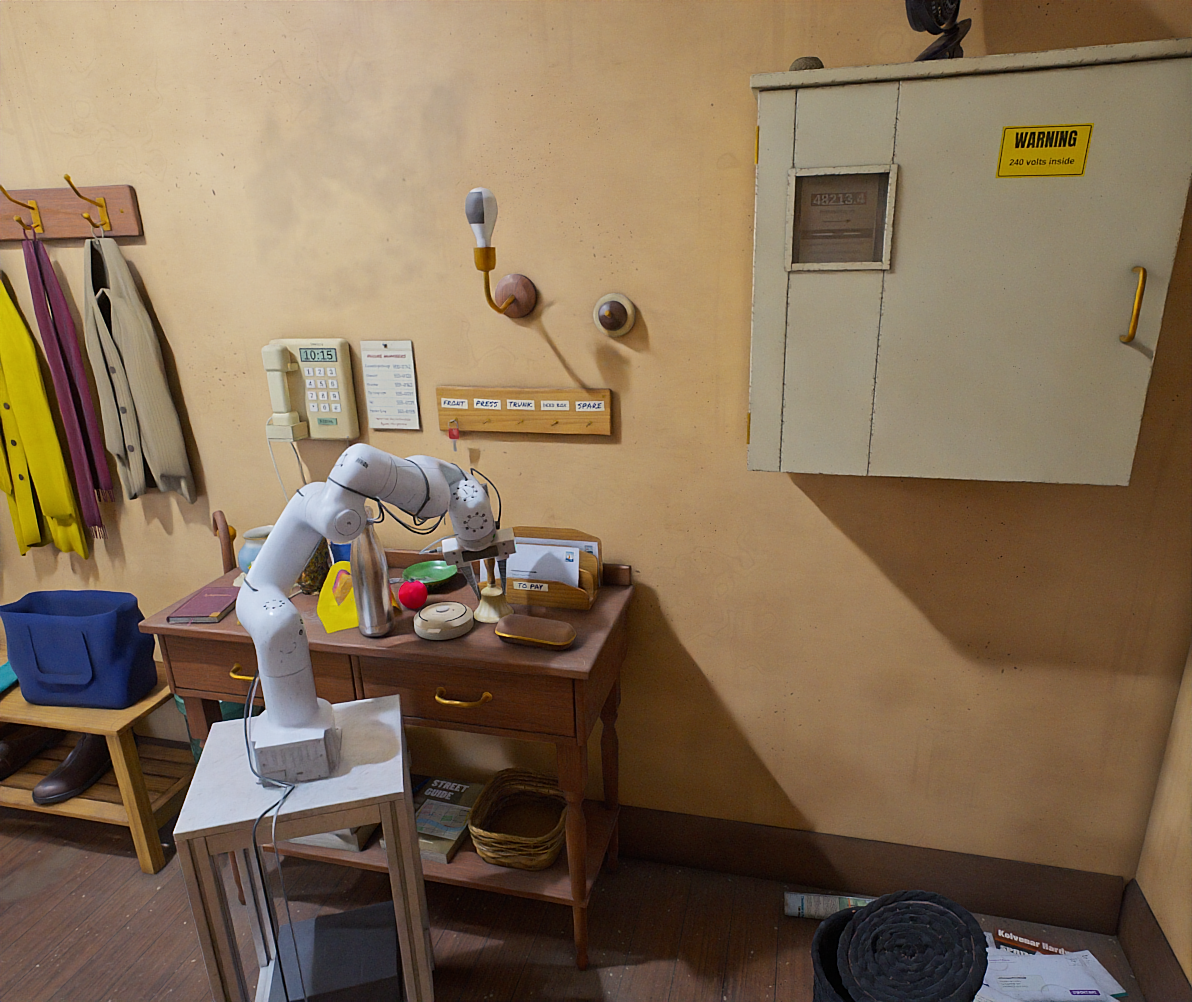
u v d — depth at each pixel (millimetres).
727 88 1430
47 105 1764
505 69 1510
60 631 1896
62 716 1936
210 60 1642
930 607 1653
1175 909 1562
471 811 1778
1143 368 1223
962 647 1665
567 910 1884
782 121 1232
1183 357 1397
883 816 1842
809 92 1210
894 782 1806
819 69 1191
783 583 1715
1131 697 1614
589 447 1720
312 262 1734
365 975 1437
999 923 1817
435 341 1726
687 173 1493
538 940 1804
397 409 1793
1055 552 1557
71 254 1875
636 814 1998
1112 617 1571
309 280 1750
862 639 1713
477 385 1736
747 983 1685
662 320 1594
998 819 1774
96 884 2004
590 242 1578
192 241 1788
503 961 1753
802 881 1934
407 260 1681
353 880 1991
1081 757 1680
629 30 1438
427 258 1669
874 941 1330
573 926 1838
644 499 1729
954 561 1610
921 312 1273
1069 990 1626
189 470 1970
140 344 1823
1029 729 1688
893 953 1321
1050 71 1130
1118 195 1159
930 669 1698
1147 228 1163
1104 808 1705
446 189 1612
